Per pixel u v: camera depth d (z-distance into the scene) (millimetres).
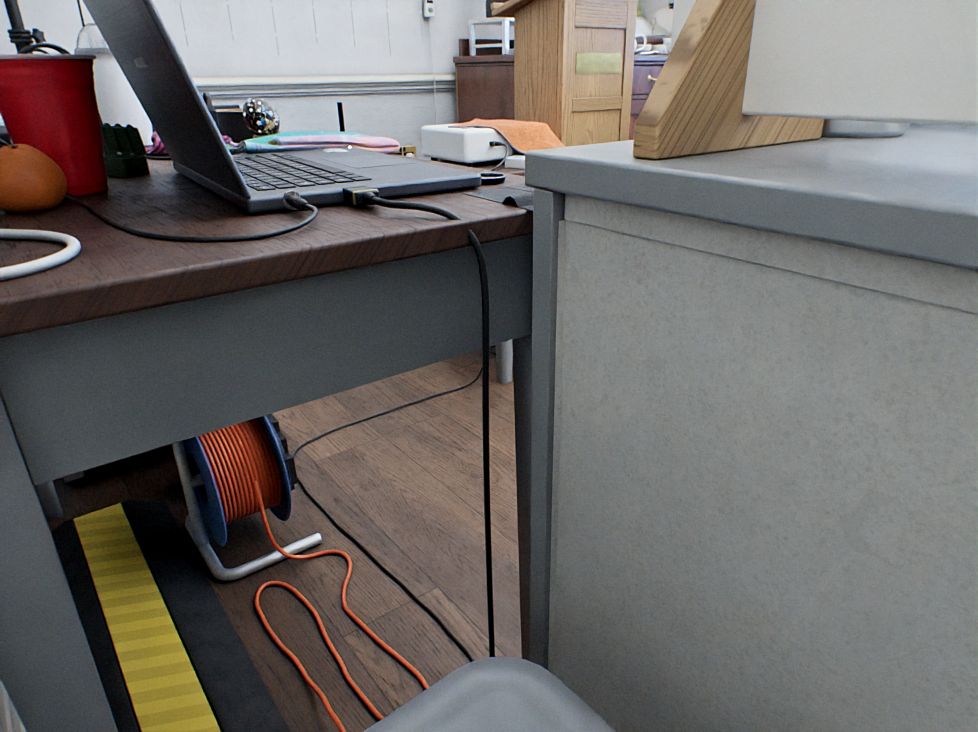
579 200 398
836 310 294
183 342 447
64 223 512
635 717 498
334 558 1289
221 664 1026
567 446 475
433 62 3004
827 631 342
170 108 583
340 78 2780
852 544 318
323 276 495
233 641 1090
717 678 416
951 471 274
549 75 2071
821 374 307
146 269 390
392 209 552
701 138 377
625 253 383
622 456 431
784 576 355
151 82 592
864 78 336
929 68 313
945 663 297
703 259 342
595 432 446
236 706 953
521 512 769
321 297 499
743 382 342
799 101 364
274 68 2630
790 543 346
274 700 999
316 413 1835
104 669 1008
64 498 1479
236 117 1058
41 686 448
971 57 299
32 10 2126
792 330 313
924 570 294
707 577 400
